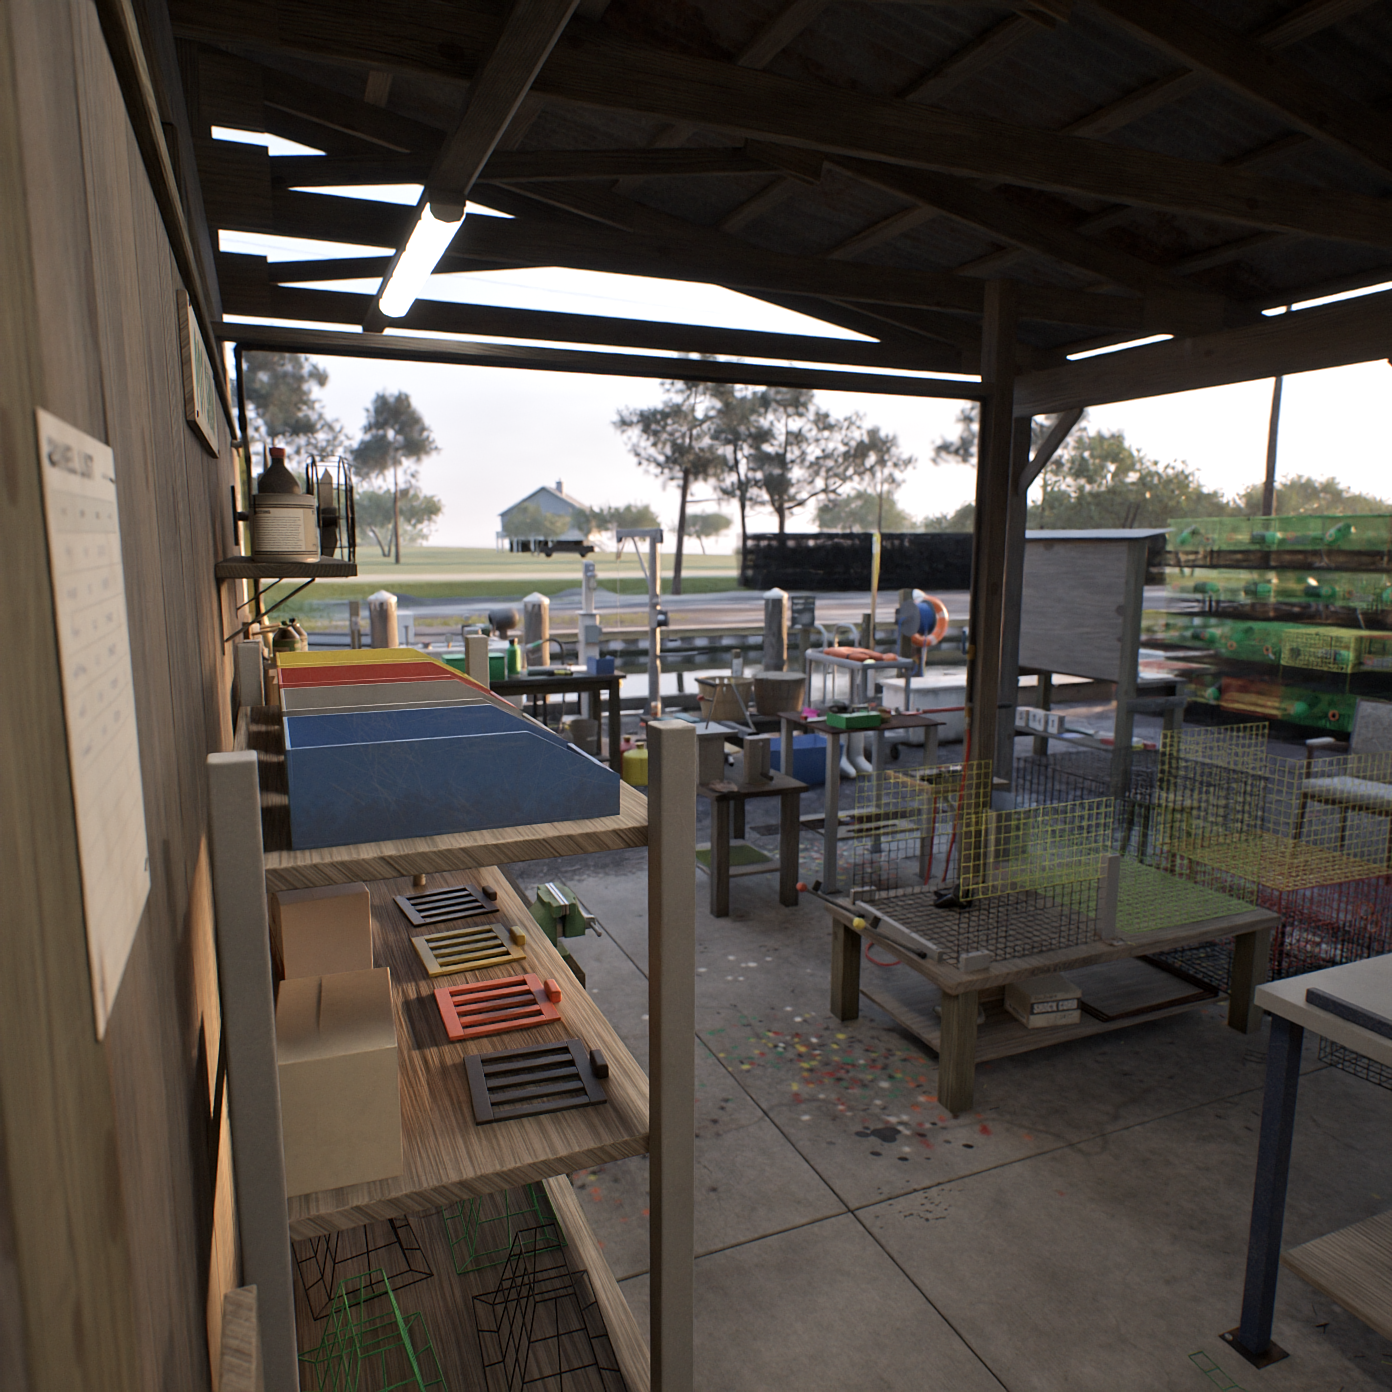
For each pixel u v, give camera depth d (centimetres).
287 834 90.0
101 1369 41.6
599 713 757.4
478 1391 108.4
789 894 486.2
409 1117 101.1
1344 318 403.3
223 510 230.2
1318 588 923.7
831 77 356.9
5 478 35.2
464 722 106.0
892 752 820.5
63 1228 36.7
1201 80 313.3
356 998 99.0
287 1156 88.1
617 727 716.5
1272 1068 210.6
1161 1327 226.5
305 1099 87.9
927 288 406.5
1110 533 702.5
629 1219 262.3
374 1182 90.9
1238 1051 349.5
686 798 90.4
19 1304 31.0
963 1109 312.0
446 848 86.3
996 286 363.6
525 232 341.5
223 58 407.8
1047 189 272.2
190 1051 84.7
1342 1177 280.2
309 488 294.4
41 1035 35.3
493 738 90.5
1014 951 319.8
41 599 39.6
